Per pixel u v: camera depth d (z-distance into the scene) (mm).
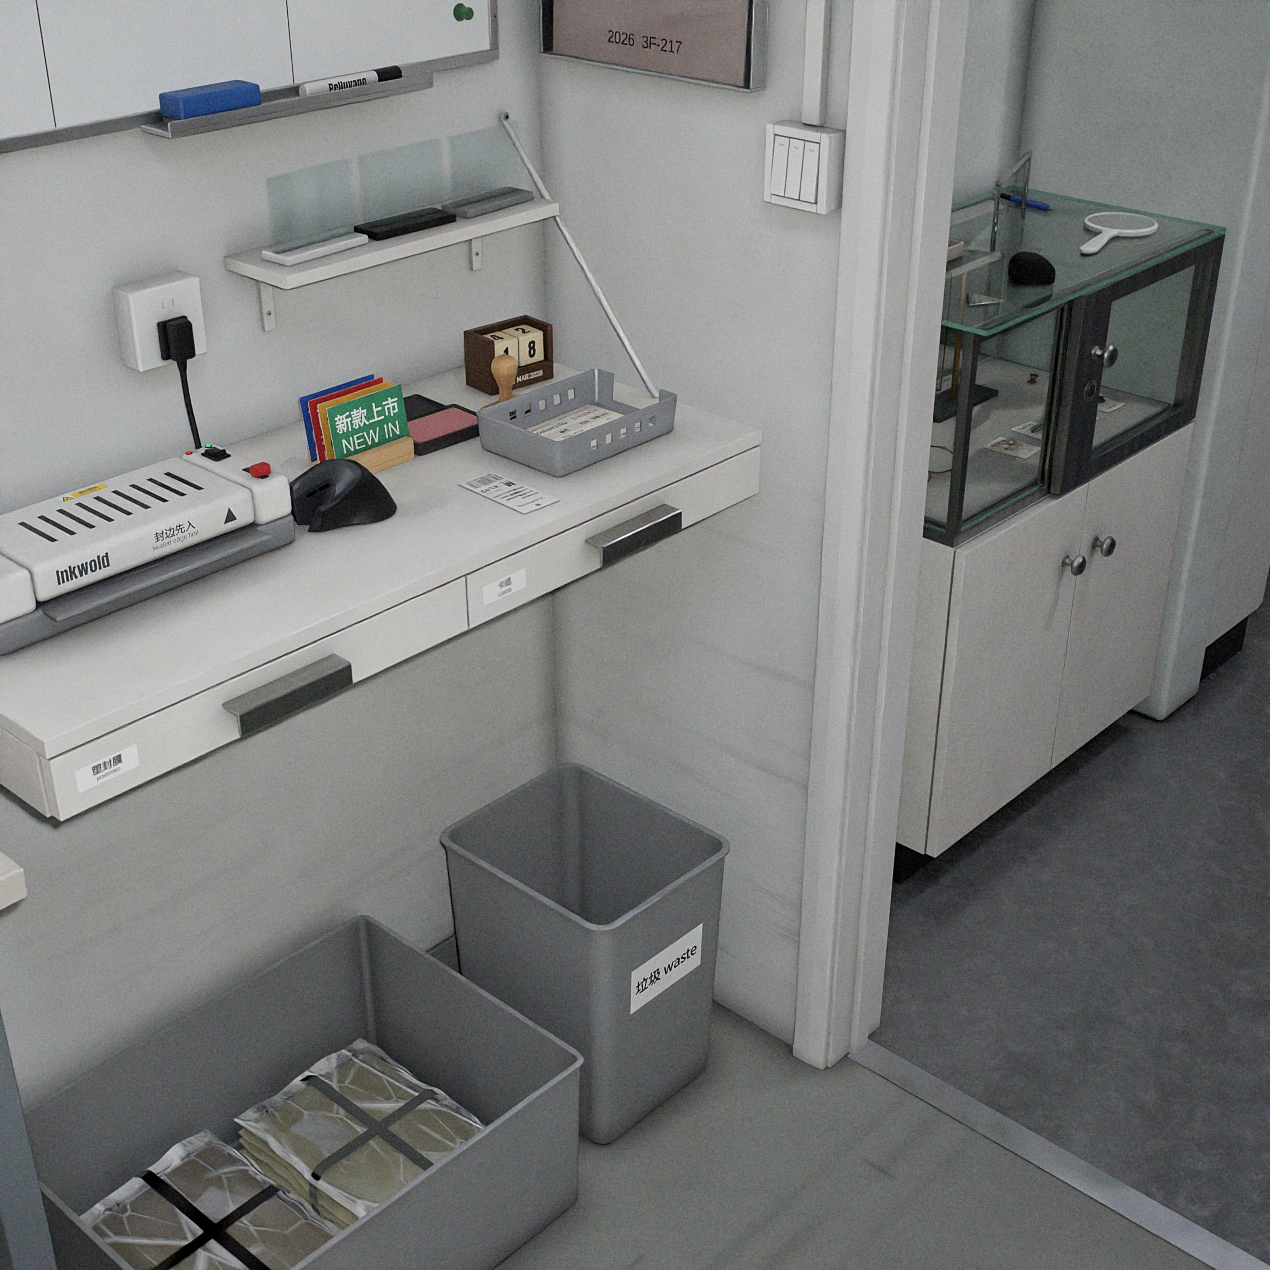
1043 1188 2277
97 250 1806
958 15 1867
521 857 2456
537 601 2506
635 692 2475
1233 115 2792
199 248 1896
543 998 2290
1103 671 3032
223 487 1709
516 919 2261
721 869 2300
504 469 1947
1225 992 2618
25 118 1689
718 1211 2243
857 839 2310
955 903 2809
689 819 2349
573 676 2559
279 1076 2368
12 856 1976
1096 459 2738
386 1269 1987
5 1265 1601
